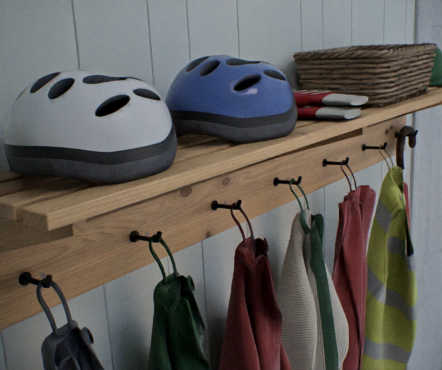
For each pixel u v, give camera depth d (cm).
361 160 168.4
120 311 107.0
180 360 100.6
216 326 129.6
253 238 117.3
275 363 120.2
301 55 129.4
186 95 91.4
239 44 123.3
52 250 91.6
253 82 96.2
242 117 92.1
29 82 87.1
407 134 181.5
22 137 68.4
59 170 69.2
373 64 120.6
